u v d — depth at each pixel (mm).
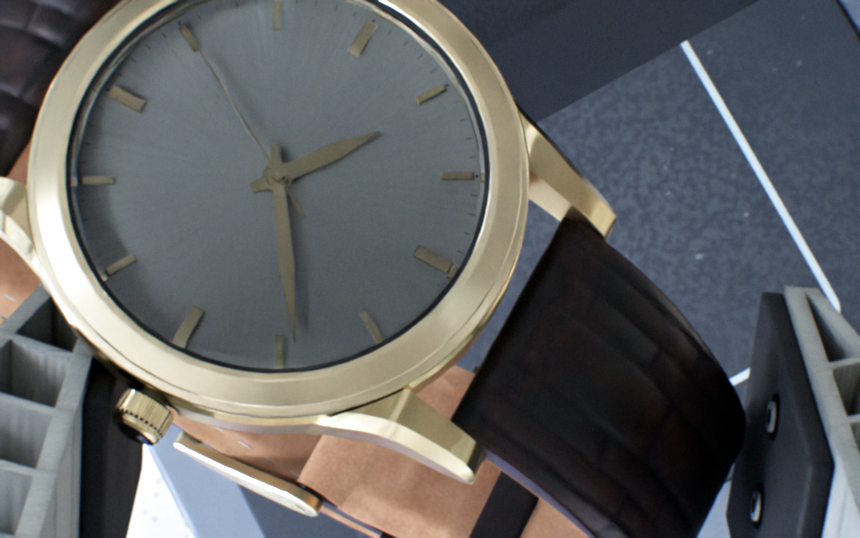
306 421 186
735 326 554
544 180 192
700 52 566
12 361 191
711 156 561
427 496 235
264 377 183
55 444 175
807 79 562
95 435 185
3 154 195
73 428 179
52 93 192
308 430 187
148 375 184
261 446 241
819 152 559
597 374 194
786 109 561
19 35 200
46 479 170
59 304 188
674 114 564
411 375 185
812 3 565
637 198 562
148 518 570
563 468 193
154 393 187
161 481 571
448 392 240
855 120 559
